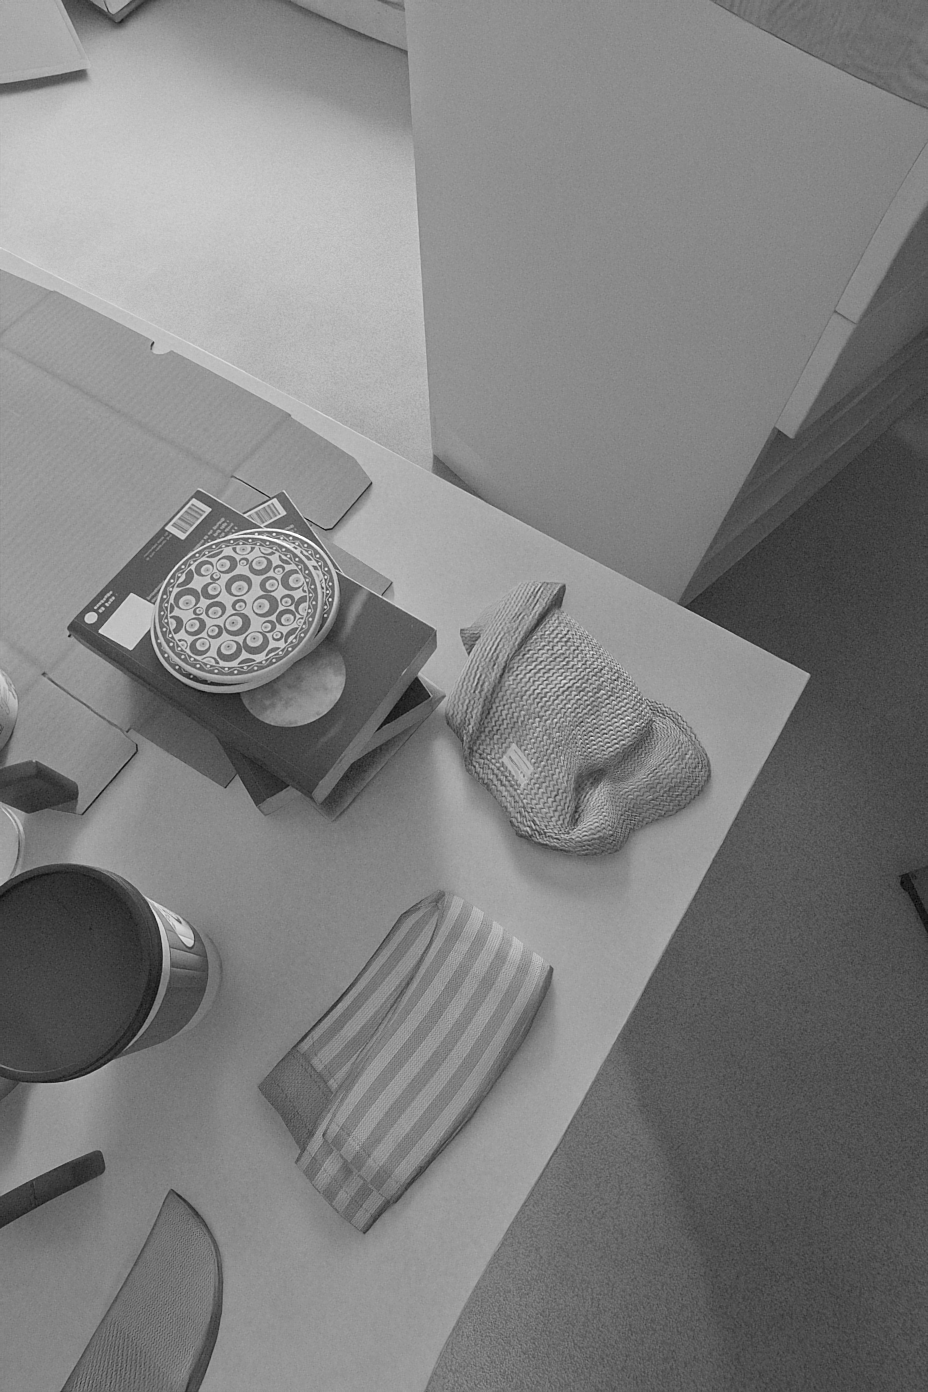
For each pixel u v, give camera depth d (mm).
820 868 1189
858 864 1190
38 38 1994
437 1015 433
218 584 454
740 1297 971
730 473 910
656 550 1132
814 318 690
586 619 543
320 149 1938
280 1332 382
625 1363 948
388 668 459
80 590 557
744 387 810
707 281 757
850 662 1329
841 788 1240
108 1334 381
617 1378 944
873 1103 1054
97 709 519
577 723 492
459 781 497
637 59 656
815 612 1369
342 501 585
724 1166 1029
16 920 329
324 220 1819
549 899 466
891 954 1134
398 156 1918
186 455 605
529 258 942
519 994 434
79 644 539
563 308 954
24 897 334
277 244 1788
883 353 810
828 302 667
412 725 503
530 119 792
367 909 466
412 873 474
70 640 541
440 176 968
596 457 1101
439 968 441
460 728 502
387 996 440
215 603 449
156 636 460
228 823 489
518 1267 987
